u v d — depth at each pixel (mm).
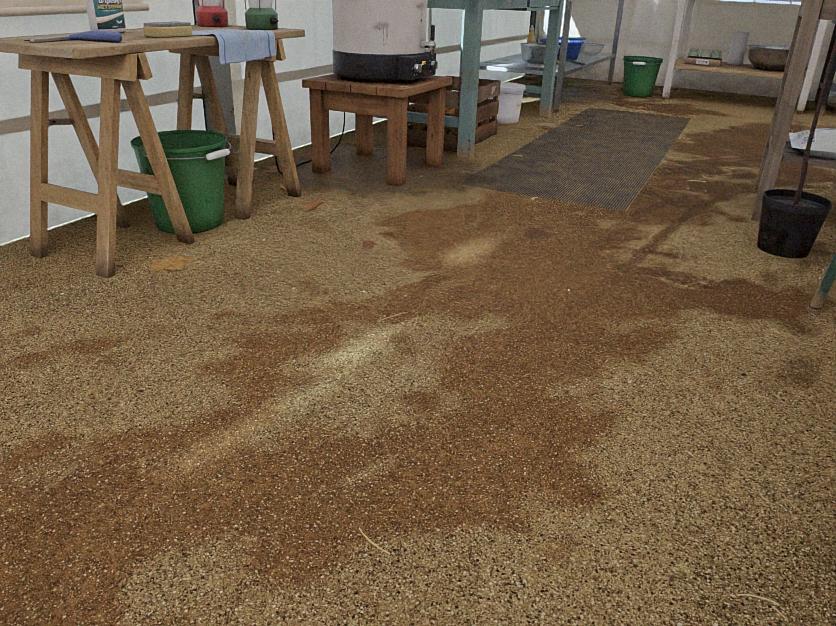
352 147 3092
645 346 1454
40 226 1782
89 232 1994
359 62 2415
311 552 905
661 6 5193
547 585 866
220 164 1978
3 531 919
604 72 5572
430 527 954
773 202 1931
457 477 1052
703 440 1155
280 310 1561
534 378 1323
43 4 1819
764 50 4456
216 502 986
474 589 857
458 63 4466
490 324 1527
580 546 928
